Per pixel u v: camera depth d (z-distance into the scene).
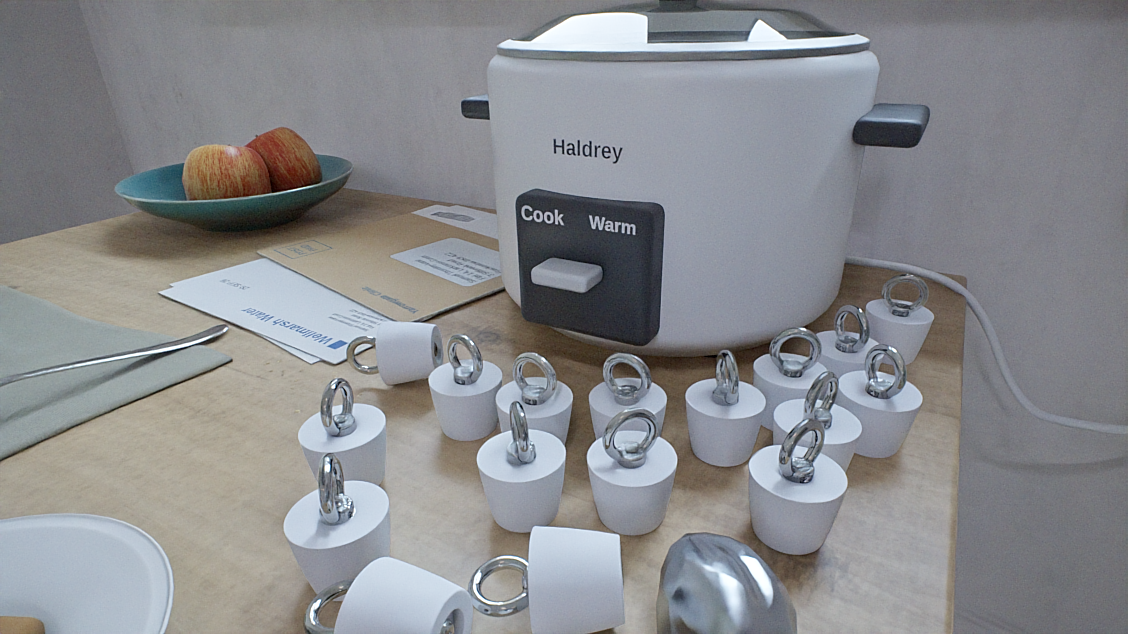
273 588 0.242
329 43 0.771
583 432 0.328
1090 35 0.446
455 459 0.310
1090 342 0.515
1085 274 0.499
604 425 0.293
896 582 0.240
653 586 0.239
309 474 0.302
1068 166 0.479
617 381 0.315
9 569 0.235
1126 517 0.553
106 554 0.236
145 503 0.286
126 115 1.028
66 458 0.316
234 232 0.645
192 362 0.395
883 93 0.517
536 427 0.291
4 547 0.241
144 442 0.327
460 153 0.741
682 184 0.317
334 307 0.469
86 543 0.241
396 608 0.191
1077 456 0.552
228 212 0.588
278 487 0.294
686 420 0.336
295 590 0.241
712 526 0.267
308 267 0.537
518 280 0.397
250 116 0.889
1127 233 0.478
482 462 0.260
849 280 0.505
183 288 0.506
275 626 0.227
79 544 0.241
